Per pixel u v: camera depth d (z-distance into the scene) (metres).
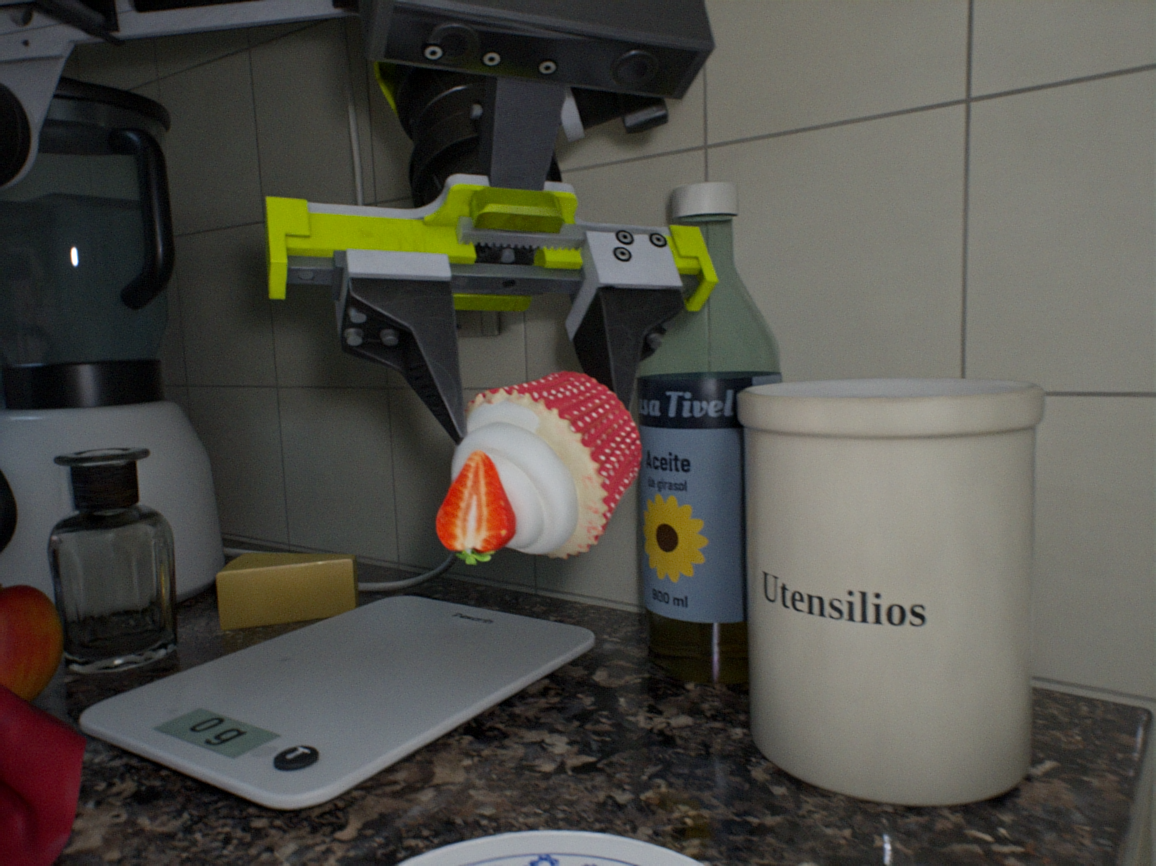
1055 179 0.442
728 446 0.455
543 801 0.366
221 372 0.880
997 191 0.457
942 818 0.345
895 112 0.482
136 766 0.413
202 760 0.376
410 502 0.742
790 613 0.367
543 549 0.317
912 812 0.349
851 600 0.348
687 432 0.457
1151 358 0.427
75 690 0.508
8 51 0.457
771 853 0.325
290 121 0.775
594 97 0.396
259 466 0.861
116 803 0.381
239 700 0.437
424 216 0.358
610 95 0.397
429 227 0.358
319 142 0.757
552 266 0.373
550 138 0.347
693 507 0.461
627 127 0.409
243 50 0.801
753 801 0.361
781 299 0.531
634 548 0.614
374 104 0.713
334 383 0.782
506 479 0.299
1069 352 0.447
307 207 0.344
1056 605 0.463
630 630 0.569
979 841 0.329
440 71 0.391
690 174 0.557
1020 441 0.346
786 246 0.526
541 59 0.320
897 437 0.334
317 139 0.758
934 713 0.346
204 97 0.844
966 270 0.470
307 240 0.336
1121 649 0.449
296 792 0.346
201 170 0.860
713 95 0.542
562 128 0.610
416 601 0.588
